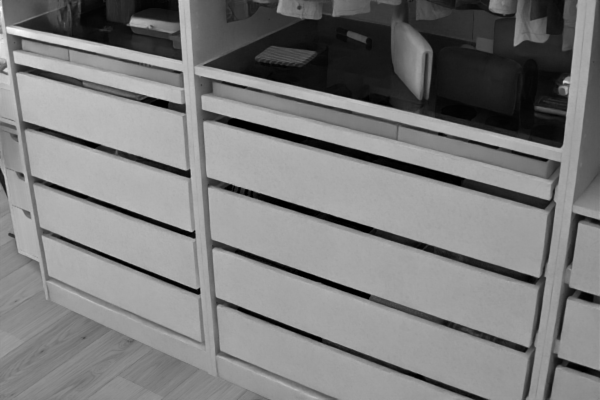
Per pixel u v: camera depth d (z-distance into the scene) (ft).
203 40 7.634
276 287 8.144
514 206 6.448
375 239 7.297
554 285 6.503
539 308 6.844
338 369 8.130
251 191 8.152
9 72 9.073
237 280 8.396
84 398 8.847
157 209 8.625
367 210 7.214
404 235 7.108
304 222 7.639
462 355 7.266
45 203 9.637
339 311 7.830
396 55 7.297
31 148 9.388
